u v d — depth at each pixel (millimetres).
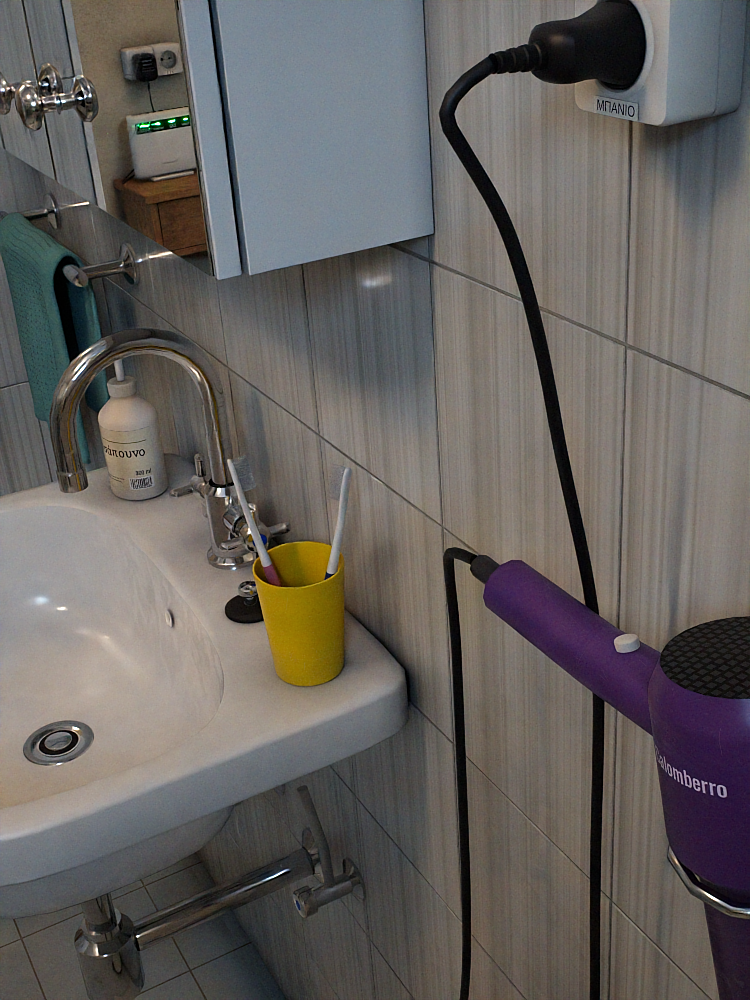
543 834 904
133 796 916
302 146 729
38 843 894
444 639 958
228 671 1044
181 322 1312
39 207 1698
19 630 1356
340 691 1006
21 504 1349
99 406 1525
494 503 828
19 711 1247
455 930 1112
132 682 1269
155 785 923
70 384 1055
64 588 1374
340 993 1509
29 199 1687
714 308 587
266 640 1079
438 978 1187
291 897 1585
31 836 889
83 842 908
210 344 1249
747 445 594
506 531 824
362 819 1251
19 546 1357
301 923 1578
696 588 660
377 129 748
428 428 881
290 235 747
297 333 1043
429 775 1062
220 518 1172
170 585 1187
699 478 632
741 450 599
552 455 748
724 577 637
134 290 1433
